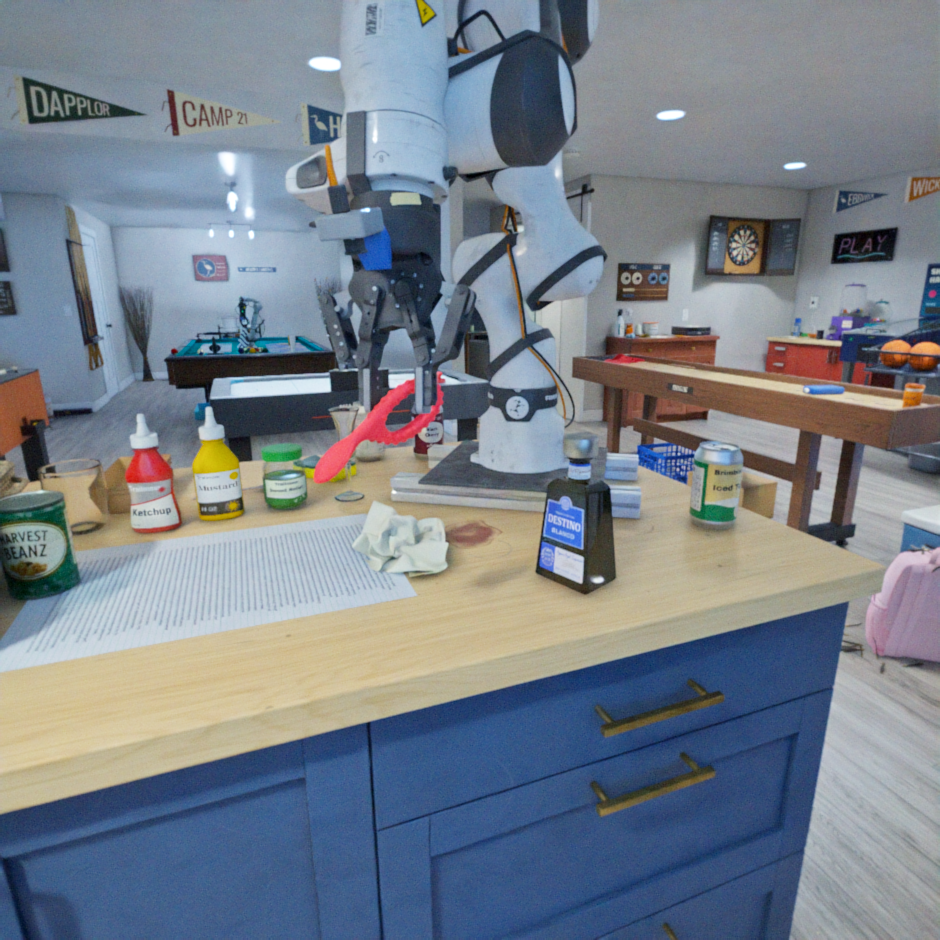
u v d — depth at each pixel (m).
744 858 0.851
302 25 2.508
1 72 2.911
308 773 0.563
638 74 3.095
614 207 5.735
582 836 0.731
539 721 0.650
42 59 2.835
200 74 3.042
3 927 0.496
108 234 8.983
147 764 0.480
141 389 8.746
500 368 0.997
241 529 0.902
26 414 2.943
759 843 0.855
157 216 8.161
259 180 5.761
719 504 0.864
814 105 3.624
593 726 0.681
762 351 6.824
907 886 1.308
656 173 5.594
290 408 2.943
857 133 4.262
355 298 0.506
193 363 5.059
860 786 1.576
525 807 0.674
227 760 0.531
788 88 3.323
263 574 0.753
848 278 6.193
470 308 0.493
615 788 0.719
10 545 0.673
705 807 0.803
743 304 6.565
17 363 6.633
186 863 0.550
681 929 0.839
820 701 0.823
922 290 5.541
